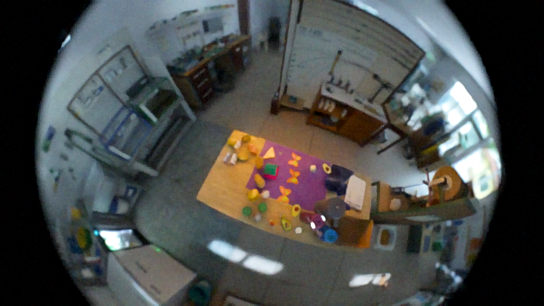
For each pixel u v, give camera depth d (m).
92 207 0.537
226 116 2.282
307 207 0.837
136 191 1.317
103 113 0.781
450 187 0.274
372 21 0.699
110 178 0.837
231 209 0.803
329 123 2.170
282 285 1.124
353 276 1.132
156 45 1.111
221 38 2.318
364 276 1.106
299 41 1.358
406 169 1.998
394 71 1.077
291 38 1.260
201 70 1.724
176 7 0.931
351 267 1.206
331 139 2.184
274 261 1.280
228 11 1.939
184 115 2.054
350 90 1.707
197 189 1.630
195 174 1.728
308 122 2.310
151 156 1.677
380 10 1.873
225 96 2.560
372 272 1.118
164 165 1.736
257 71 3.137
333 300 0.969
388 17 1.918
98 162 0.805
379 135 1.824
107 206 0.785
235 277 1.145
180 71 1.532
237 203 0.825
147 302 0.315
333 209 0.581
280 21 4.081
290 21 0.934
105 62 0.508
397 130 1.449
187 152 1.884
